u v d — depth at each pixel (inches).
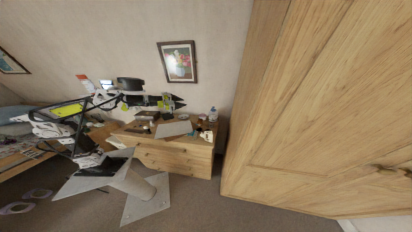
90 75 37.28
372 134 9.76
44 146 42.90
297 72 7.31
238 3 19.14
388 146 10.31
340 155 12.42
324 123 9.93
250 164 17.90
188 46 25.10
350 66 6.77
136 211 33.92
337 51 6.41
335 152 12.24
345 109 8.68
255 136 12.59
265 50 8.62
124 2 22.07
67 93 46.84
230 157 22.07
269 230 29.79
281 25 6.40
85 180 19.32
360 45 6.06
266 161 16.41
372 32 5.65
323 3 5.15
